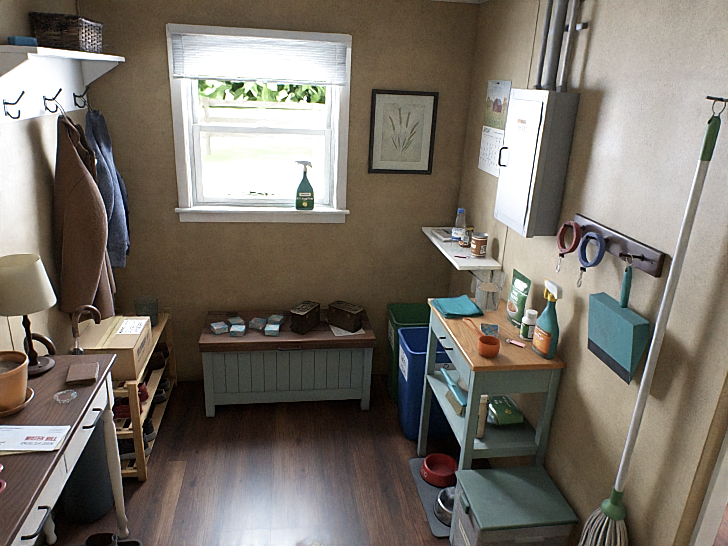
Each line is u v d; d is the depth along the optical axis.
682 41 1.383
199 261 3.023
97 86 2.646
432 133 2.946
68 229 2.194
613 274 1.676
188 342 3.181
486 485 1.929
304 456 2.663
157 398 2.897
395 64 2.812
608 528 1.579
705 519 1.392
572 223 1.788
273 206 3.032
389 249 3.162
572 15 1.804
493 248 2.614
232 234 2.997
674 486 1.423
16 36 1.767
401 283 3.249
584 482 1.845
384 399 3.170
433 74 2.857
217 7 2.604
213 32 2.572
